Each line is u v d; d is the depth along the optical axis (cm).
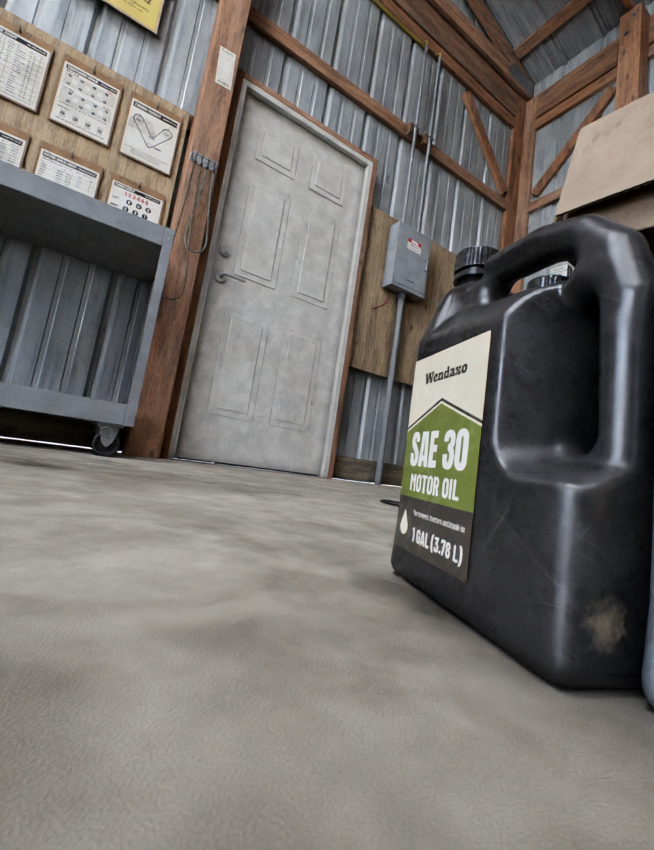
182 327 188.5
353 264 255.5
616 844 11.5
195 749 12.7
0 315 166.9
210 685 16.2
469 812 11.8
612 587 20.5
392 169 287.2
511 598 23.1
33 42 171.0
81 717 13.3
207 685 16.1
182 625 21.1
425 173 290.5
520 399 27.4
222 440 210.1
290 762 12.7
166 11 207.1
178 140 202.7
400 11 291.6
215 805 10.8
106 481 75.0
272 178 230.9
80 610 21.1
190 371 198.5
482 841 10.9
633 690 21.3
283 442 228.8
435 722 15.9
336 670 18.8
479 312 33.5
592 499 20.8
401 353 277.9
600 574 20.4
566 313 28.2
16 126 167.6
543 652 20.5
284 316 231.9
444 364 35.1
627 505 21.3
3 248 168.4
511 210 356.2
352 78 270.7
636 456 21.9
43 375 174.0
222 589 27.3
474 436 29.1
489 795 12.6
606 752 15.6
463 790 12.6
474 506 27.8
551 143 348.8
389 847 10.3
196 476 116.1
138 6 195.7
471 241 331.3
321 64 252.9
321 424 242.6
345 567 38.0
